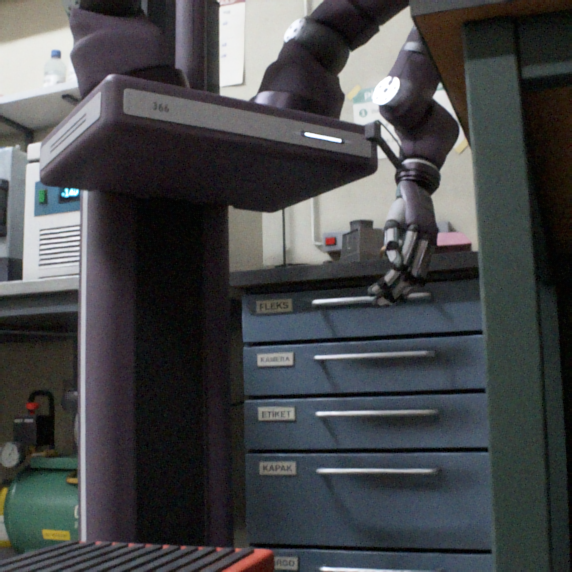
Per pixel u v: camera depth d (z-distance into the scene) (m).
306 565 1.572
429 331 1.549
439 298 1.551
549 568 0.458
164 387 1.313
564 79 0.505
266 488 1.623
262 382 1.656
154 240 1.340
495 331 0.487
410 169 1.121
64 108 2.435
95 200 1.313
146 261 1.327
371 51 2.237
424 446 1.523
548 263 1.223
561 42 0.500
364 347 1.591
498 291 0.490
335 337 1.615
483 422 1.490
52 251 1.837
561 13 0.502
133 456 1.266
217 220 1.411
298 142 1.161
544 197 0.996
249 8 2.394
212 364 1.367
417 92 1.102
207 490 1.327
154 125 1.040
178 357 1.334
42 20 2.677
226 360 1.386
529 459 0.470
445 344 1.535
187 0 1.321
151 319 1.317
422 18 0.517
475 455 1.487
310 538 1.577
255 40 2.372
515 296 0.486
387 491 1.536
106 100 1.016
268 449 1.634
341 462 1.576
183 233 1.371
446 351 1.533
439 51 0.568
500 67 0.507
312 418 1.609
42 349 2.494
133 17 1.143
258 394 1.656
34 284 1.733
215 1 1.480
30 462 1.897
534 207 0.856
